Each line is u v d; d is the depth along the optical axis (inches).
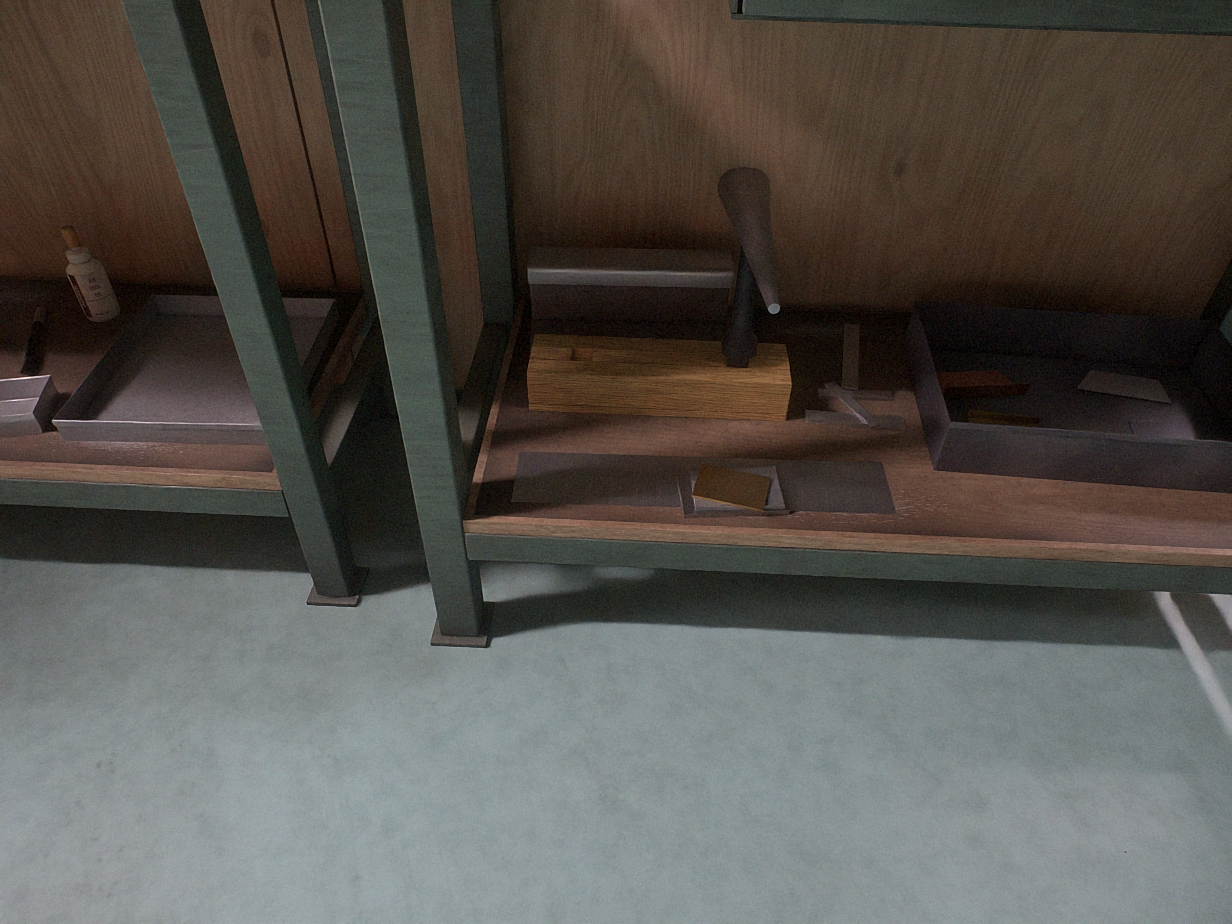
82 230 47.19
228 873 31.91
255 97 42.04
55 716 36.58
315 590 41.61
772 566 35.67
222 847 32.62
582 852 32.75
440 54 40.36
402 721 36.72
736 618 41.16
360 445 49.93
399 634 40.08
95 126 43.34
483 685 38.12
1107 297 47.18
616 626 40.66
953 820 33.97
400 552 43.86
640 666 39.03
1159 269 45.96
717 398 39.21
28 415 37.47
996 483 37.05
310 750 35.65
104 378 40.77
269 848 32.63
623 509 35.41
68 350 42.98
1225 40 38.53
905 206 44.26
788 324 46.05
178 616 40.59
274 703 37.25
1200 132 41.20
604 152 43.09
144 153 44.16
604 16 38.98
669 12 38.76
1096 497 36.52
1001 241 45.30
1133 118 40.91
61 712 36.72
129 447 37.67
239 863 32.19
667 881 32.01
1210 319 45.78
